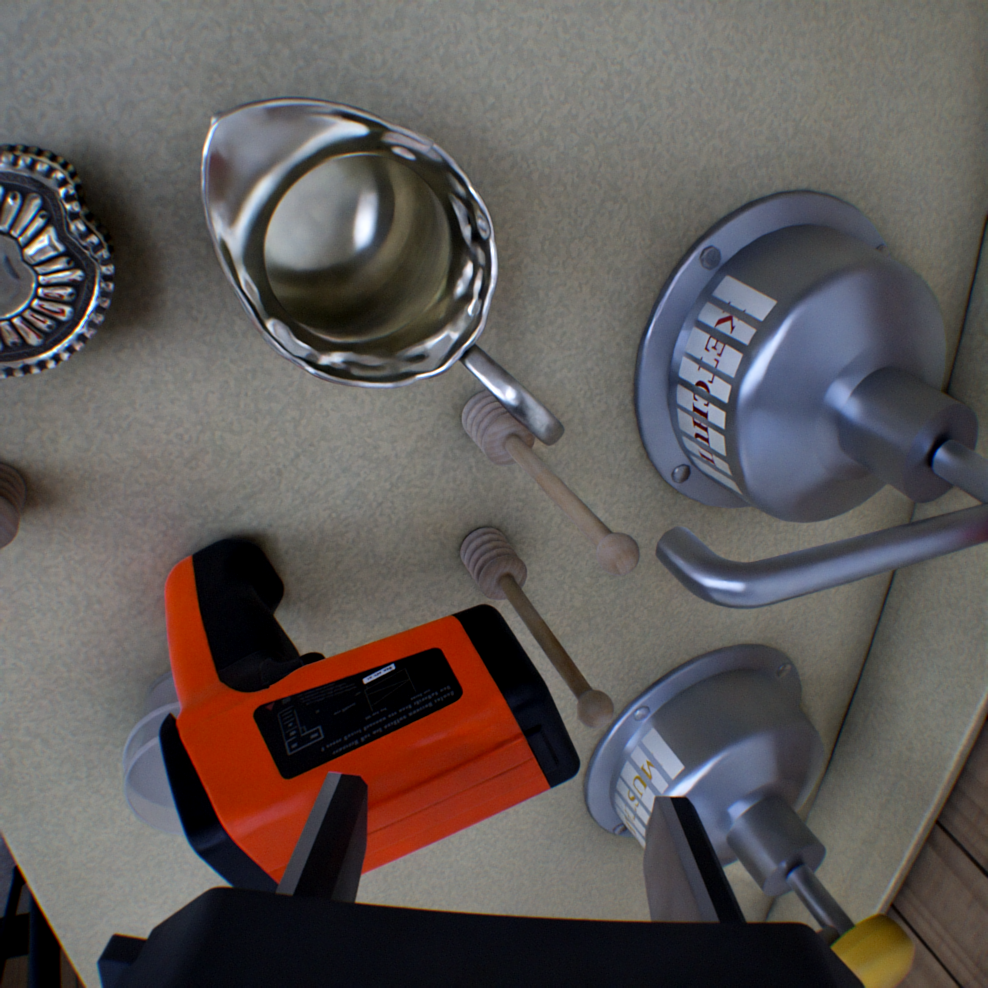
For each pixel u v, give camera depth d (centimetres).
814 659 49.3
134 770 34.4
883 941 34.4
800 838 40.4
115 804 34.9
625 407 35.0
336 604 34.2
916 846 49.2
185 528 30.1
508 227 29.3
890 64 31.6
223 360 27.7
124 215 24.2
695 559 21.5
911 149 34.1
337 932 11.1
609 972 10.7
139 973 10.7
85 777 33.6
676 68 28.5
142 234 24.7
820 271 29.8
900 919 52.9
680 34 27.9
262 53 23.5
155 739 34.0
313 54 24.0
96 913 37.6
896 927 35.3
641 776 43.8
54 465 27.1
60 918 36.9
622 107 28.6
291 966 10.3
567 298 31.5
